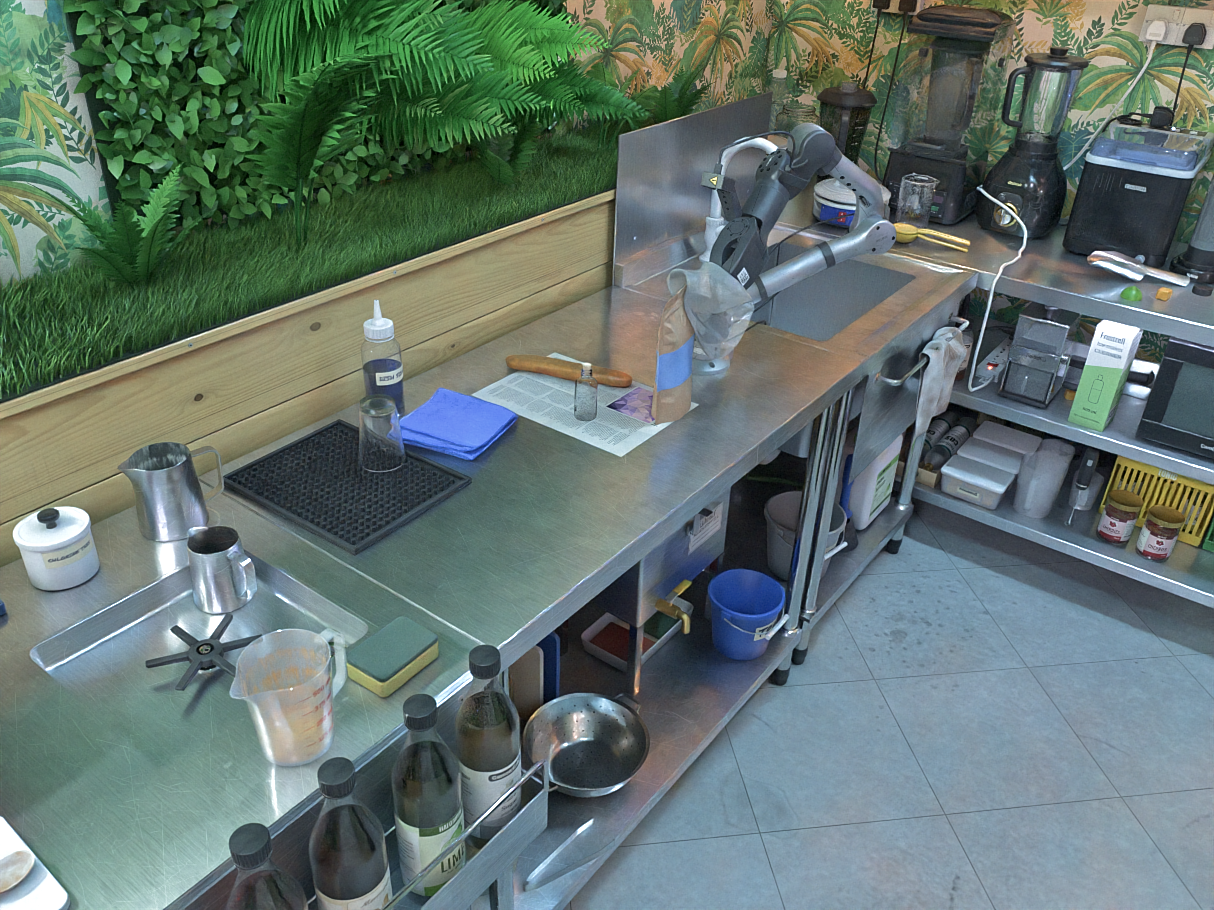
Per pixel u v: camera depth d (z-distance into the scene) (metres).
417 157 2.077
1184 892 1.932
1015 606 2.670
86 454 1.392
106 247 1.520
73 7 1.477
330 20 1.526
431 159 2.164
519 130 2.086
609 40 2.534
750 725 2.269
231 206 1.776
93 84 1.550
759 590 2.270
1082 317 2.936
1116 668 2.474
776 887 1.911
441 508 1.478
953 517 3.029
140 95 1.580
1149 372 2.681
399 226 1.859
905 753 2.213
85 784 1.025
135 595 1.291
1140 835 2.044
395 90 1.660
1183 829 2.060
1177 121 2.598
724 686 2.149
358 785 1.078
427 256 1.782
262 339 1.568
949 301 2.317
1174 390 2.334
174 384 1.468
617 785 1.811
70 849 0.958
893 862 1.968
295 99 1.488
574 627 2.297
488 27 1.831
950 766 2.185
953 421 3.052
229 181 1.773
